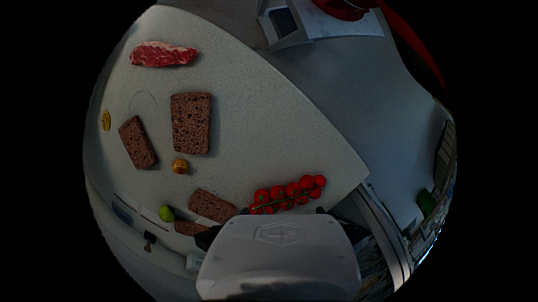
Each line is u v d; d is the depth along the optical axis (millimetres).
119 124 201
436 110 1413
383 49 965
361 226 713
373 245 1020
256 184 314
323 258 71
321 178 307
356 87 1150
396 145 1557
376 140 1459
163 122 225
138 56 147
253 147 273
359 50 982
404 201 2469
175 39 162
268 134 265
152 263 322
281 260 72
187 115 212
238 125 250
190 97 201
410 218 3547
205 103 210
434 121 1520
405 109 1319
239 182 306
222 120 242
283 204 313
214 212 317
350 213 613
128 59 146
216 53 190
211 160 274
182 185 292
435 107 1378
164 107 213
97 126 177
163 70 183
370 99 1218
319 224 119
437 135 1725
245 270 64
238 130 254
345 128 1332
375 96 1208
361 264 909
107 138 204
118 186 268
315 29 322
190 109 210
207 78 206
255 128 257
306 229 112
